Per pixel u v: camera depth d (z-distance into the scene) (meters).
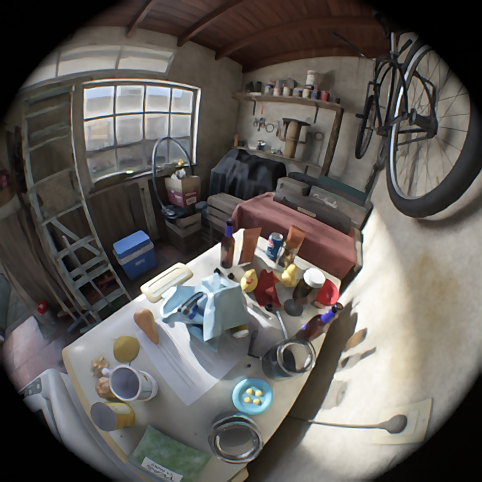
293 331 0.468
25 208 0.420
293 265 0.603
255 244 0.620
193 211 1.754
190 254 1.955
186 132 2.881
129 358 0.300
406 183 0.460
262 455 0.209
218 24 0.540
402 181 0.510
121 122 2.527
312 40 0.698
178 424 0.195
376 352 0.259
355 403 0.182
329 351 0.538
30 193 0.364
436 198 0.158
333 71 0.975
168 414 0.211
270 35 0.677
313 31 0.535
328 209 1.075
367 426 0.089
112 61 0.424
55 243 0.780
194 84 1.243
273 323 0.488
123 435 0.110
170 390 0.269
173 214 1.585
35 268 0.615
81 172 0.866
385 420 0.074
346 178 1.645
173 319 0.381
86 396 0.147
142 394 0.184
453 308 0.091
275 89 1.365
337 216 1.006
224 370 0.346
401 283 0.315
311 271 0.439
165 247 1.988
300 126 1.494
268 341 0.434
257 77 1.537
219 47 0.965
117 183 1.237
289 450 0.174
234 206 1.531
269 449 0.227
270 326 0.477
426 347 0.114
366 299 0.508
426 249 0.241
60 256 0.652
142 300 0.474
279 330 0.468
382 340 0.267
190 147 1.884
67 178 0.606
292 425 0.292
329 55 0.828
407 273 0.303
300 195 1.215
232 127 2.151
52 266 0.578
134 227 1.639
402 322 0.229
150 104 3.525
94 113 2.239
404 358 0.154
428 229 0.250
